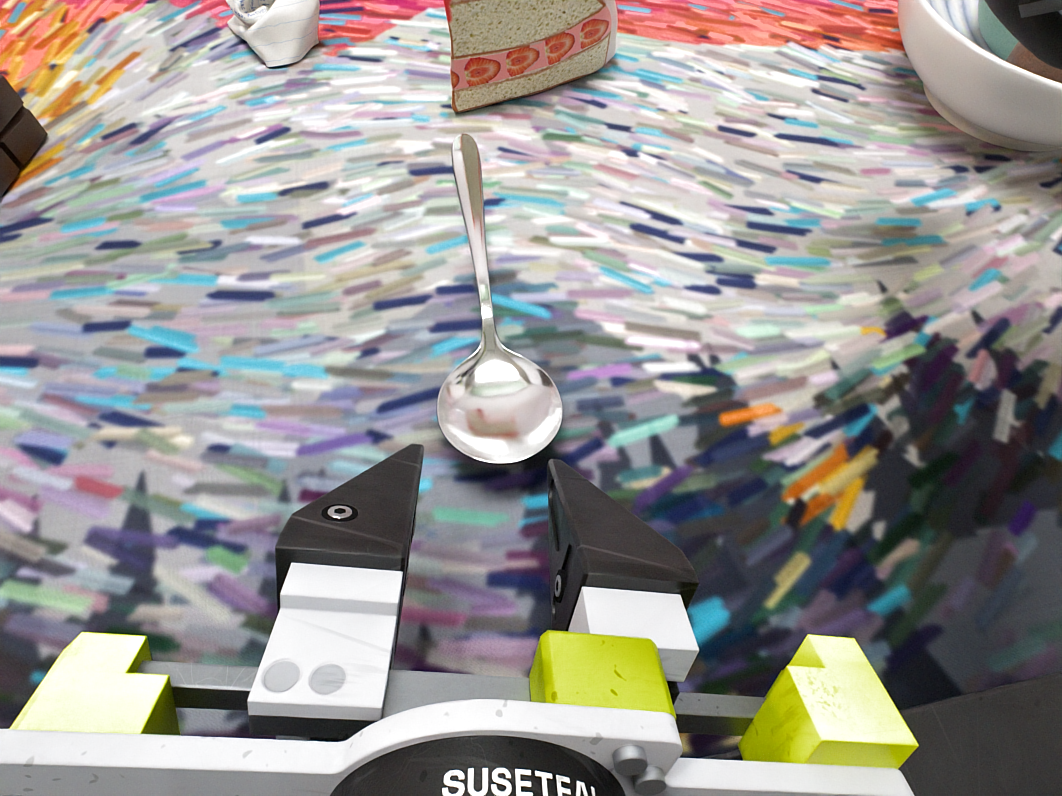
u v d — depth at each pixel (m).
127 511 0.217
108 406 0.237
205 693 0.119
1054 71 0.281
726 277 0.278
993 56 0.273
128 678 0.114
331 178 0.302
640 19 0.376
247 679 0.121
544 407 0.231
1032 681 0.174
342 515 0.135
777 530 0.220
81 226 0.282
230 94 0.331
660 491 0.226
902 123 0.334
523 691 0.117
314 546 0.124
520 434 0.224
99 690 0.111
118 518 0.216
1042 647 0.204
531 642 0.200
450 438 0.214
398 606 0.126
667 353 0.257
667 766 0.104
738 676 0.196
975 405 0.248
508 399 0.241
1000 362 0.259
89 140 0.310
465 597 0.206
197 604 0.203
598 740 0.098
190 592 0.204
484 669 0.195
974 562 0.217
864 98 0.344
